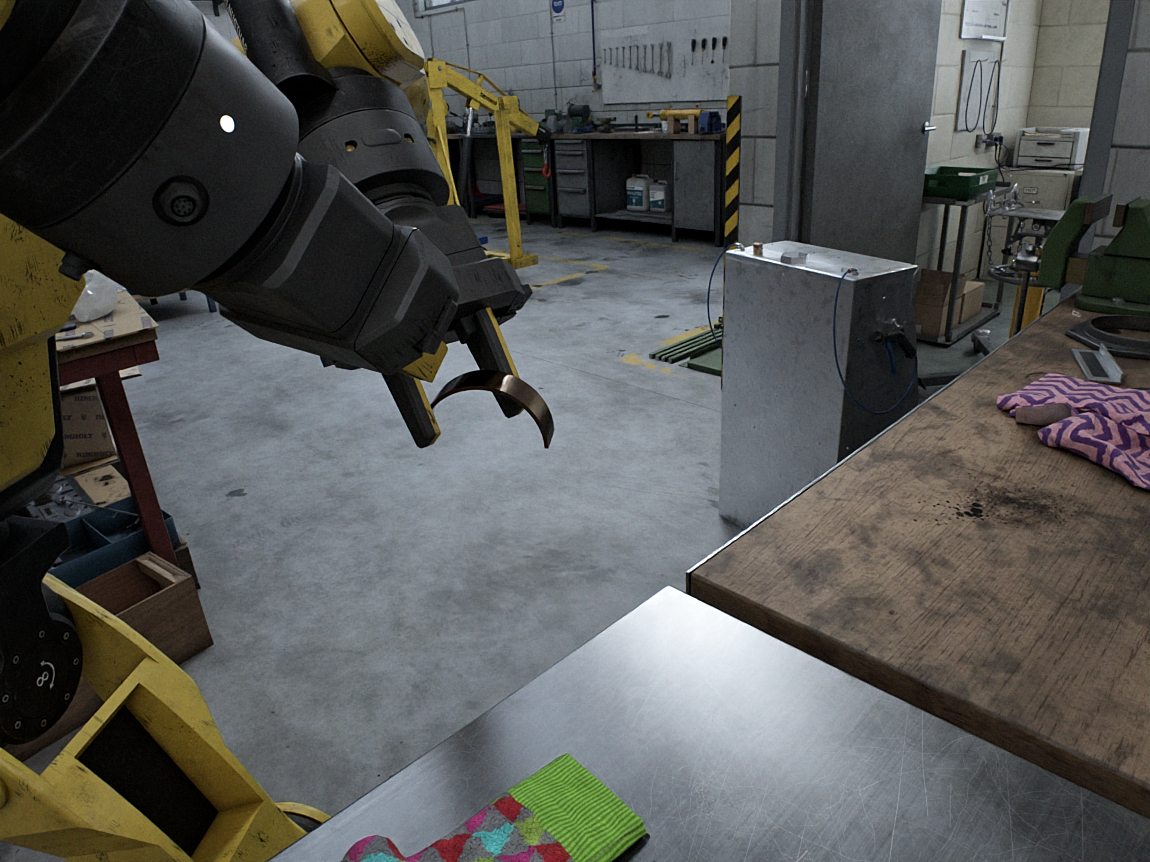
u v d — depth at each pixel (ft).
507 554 7.467
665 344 13.232
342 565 7.427
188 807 2.166
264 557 7.623
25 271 1.608
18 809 1.746
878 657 1.654
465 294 1.386
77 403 8.535
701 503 8.176
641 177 24.802
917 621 1.755
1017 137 15.381
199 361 13.808
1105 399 2.806
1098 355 3.266
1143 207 3.677
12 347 1.605
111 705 1.967
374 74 1.504
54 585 2.096
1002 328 13.165
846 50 9.085
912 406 6.588
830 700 1.547
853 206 10.146
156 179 0.700
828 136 9.300
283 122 0.805
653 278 17.806
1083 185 6.982
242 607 6.864
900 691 1.627
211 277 0.858
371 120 1.369
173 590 5.999
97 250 0.744
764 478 7.167
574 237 23.315
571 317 15.104
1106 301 3.900
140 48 0.648
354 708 5.644
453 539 7.770
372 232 0.918
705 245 21.148
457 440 9.999
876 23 9.382
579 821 1.281
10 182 0.651
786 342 6.468
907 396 6.502
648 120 23.861
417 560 7.447
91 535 6.897
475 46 28.364
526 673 5.912
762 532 2.146
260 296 0.890
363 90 1.386
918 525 2.132
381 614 6.684
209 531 8.148
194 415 11.329
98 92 0.631
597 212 23.959
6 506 1.719
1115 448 2.317
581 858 1.215
